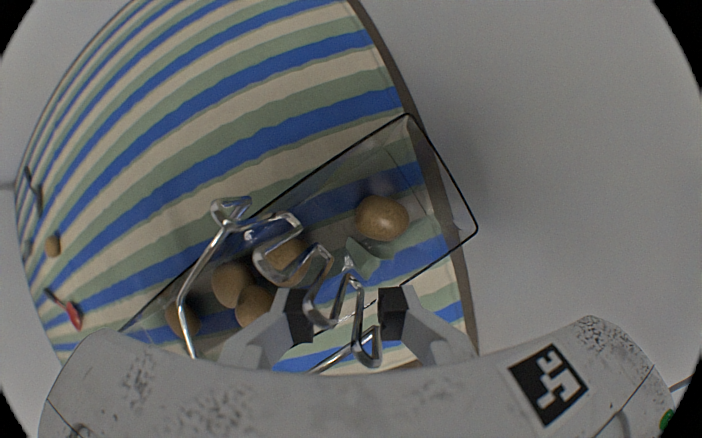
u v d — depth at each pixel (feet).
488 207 0.555
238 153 0.758
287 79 0.731
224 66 0.708
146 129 0.732
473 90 0.422
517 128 0.345
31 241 0.748
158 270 0.799
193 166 0.758
